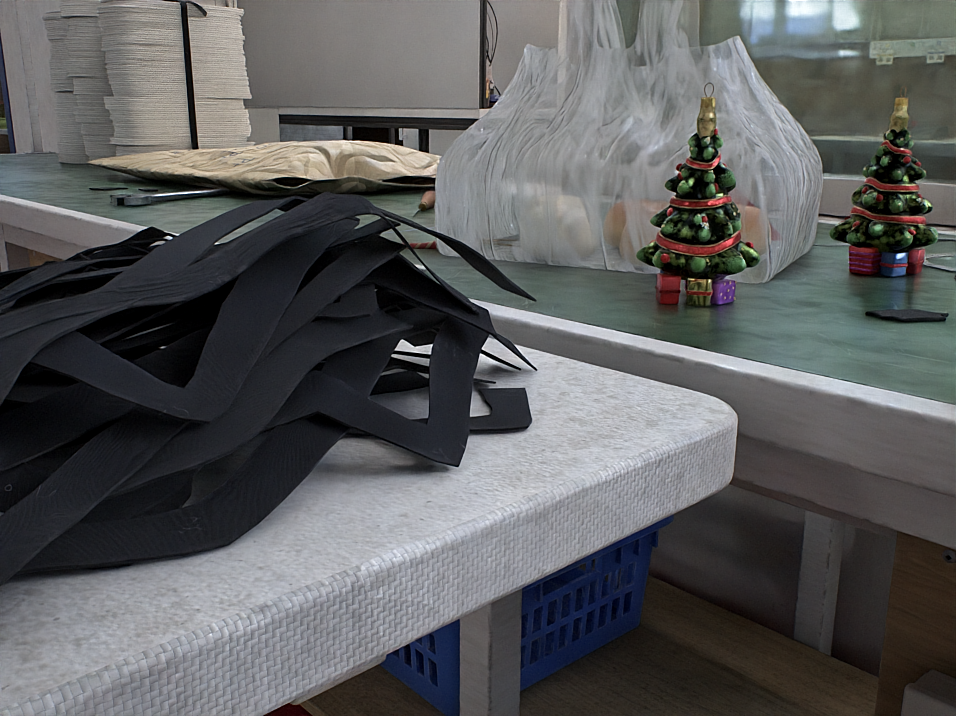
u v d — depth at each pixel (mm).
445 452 415
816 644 1301
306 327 431
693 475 467
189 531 344
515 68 4303
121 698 272
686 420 484
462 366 471
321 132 6529
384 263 487
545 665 1211
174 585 317
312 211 453
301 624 312
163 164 1750
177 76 2063
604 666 1246
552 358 601
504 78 4362
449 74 2824
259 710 307
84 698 264
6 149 8351
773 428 529
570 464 424
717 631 1331
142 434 364
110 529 341
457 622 1081
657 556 1600
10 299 431
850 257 856
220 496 362
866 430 489
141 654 278
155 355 413
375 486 399
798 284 804
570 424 477
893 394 497
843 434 499
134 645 282
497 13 4320
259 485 369
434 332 574
